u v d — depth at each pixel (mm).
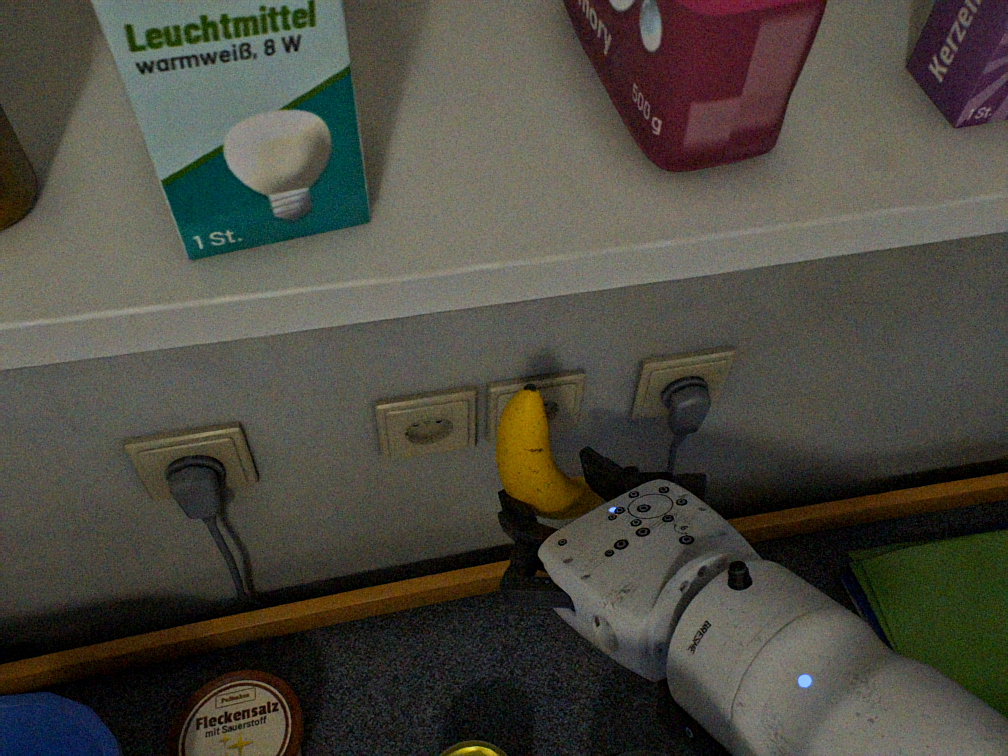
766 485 1017
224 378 681
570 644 902
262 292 315
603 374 784
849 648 418
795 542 980
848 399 909
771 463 979
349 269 323
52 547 800
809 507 965
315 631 898
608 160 364
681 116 334
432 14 414
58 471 723
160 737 839
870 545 983
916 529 997
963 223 369
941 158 373
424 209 343
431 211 342
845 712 389
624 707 870
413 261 327
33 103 364
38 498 744
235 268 321
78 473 730
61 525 779
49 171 343
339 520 874
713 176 361
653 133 348
